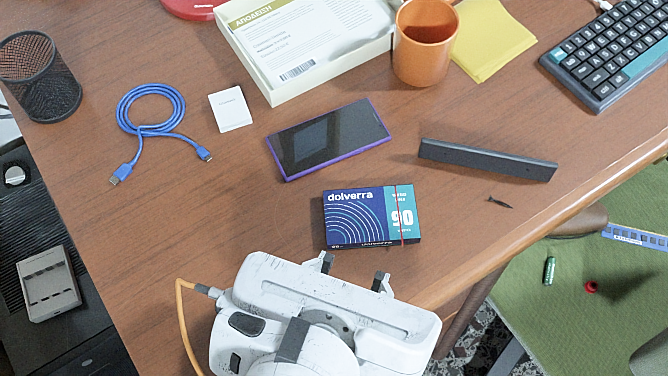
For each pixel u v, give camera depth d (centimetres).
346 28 89.7
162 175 80.9
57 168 81.6
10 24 92.9
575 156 81.2
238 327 52.0
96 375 112.9
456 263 74.9
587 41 87.0
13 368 101.6
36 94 86.6
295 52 87.9
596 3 92.8
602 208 110.1
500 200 78.5
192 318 72.4
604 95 82.5
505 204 77.9
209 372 69.6
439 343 131.4
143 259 75.7
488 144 82.2
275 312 56.9
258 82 85.2
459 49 88.5
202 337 71.4
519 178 79.9
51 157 82.4
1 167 118.6
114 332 104.1
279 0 92.3
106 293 73.9
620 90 83.8
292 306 57.5
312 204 78.7
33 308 103.6
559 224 78.7
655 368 78.9
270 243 76.4
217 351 53.8
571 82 84.6
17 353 102.7
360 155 81.7
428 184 79.7
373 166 81.0
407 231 75.1
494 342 145.1
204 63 88.8
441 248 75.8
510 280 108.7
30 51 90.4
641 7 89.3
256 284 59.1
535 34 90.3
